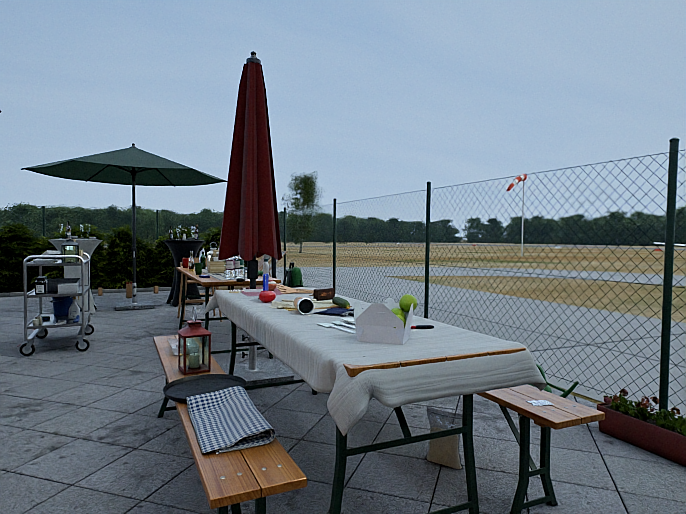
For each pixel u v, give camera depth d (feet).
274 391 11.679
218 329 19.440
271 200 12.249
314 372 5.259
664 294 9.904
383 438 9.002
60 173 25.078
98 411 10.285
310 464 7.949
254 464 4.668
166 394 6.493
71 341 17.046
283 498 6.915
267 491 4.261
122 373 13.122
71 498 6.897
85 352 15.454
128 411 10.290
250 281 12.615
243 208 11.913
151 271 33.730
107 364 14.036
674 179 9.778
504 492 7.149
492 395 6.818
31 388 11.805
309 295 10.268
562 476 7.660
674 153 9.772
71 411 10.279
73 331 18.825
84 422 9.679
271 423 9.672
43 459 8.085
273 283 11.145
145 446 8.588
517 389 7.092
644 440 8.661
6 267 30.304
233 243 12.190
